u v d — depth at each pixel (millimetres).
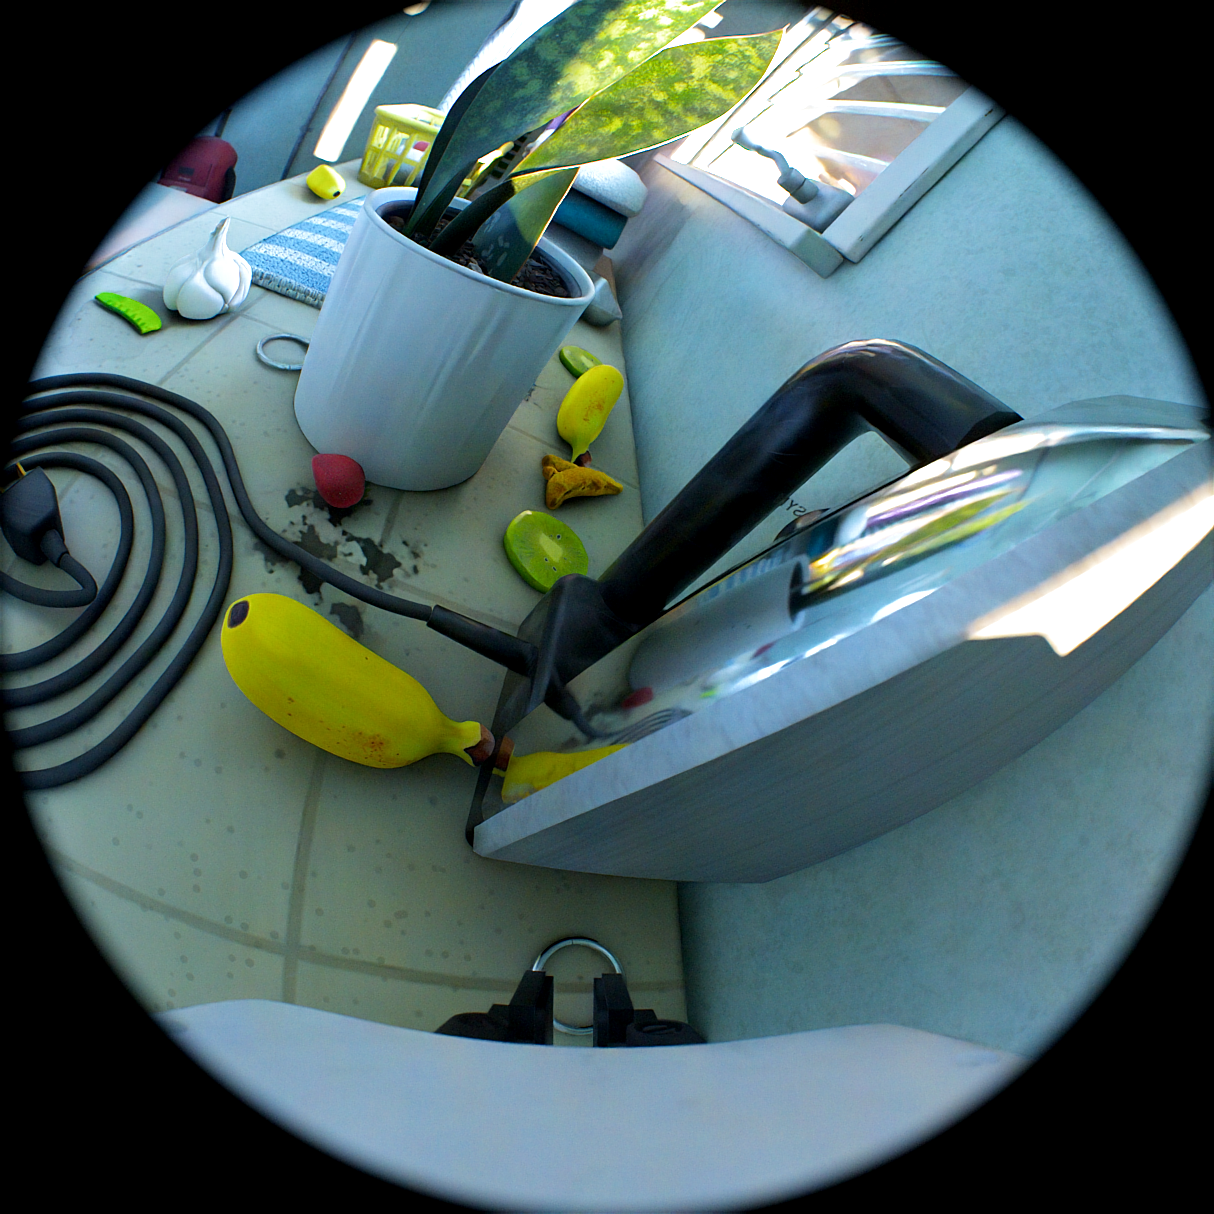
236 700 154
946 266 205
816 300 298
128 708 125
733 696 90
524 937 166
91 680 119
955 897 127
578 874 193
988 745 99
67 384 150
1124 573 57
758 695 86
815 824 126
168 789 122
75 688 113
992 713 87
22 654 98
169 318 214
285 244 303
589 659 204
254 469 207
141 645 135
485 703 216
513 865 181
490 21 751
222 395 215
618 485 344
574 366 425
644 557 209
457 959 148
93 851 93
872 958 140
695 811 109
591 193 521
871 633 77
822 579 93
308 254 310
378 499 243
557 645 199
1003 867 118
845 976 145
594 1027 102
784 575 101
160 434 181
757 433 169
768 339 333
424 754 171
